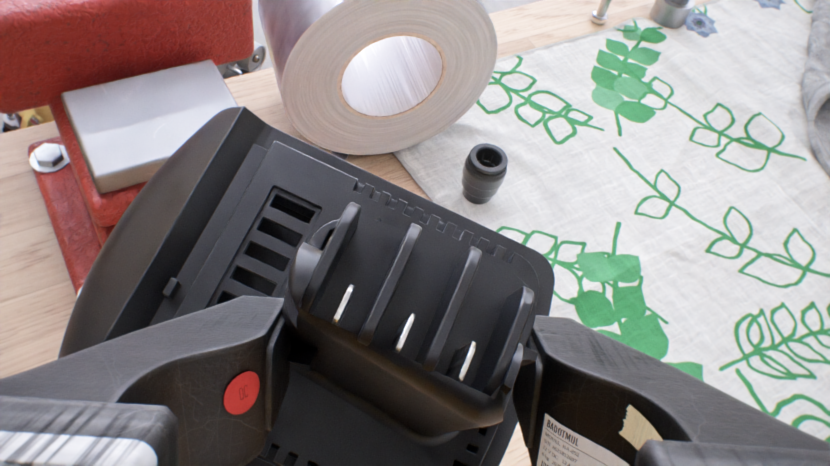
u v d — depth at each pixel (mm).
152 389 98
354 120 433
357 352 106
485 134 493
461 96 444
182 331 112
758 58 590
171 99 325
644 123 522
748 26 616
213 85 334
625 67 559
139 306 151
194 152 167
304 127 426
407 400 119
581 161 490
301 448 146
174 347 105
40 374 93
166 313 154
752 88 564
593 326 411
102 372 95
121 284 154
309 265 104
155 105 321
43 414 64
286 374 132
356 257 119
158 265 153
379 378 115
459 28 398
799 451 67
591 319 414
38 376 93
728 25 613
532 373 119
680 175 495
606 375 106
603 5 579
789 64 591
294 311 118
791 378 409
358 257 119
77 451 59
